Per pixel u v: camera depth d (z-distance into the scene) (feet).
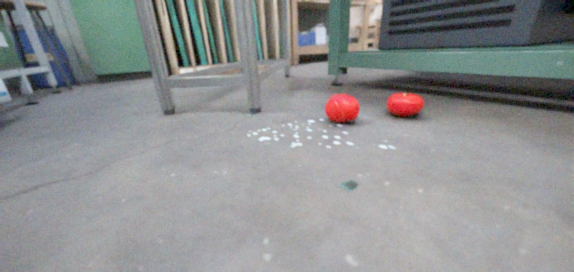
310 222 1.034
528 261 0.798
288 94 3.845
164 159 1.739
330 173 1.416
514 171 1.323
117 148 2.003
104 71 7.049
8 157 1.951
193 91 4.707
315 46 10.089
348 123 2.281
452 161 1.470
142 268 0.859
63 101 4.456
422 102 2.221
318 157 1.627
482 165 1.404
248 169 1.522
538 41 2.559
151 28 2.620
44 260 0.919
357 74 5.768
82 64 7.788
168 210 1.169
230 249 0.918
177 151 1.868
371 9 30.531
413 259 0.831
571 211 1.007
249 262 0.857
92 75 8.005
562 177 1.243
